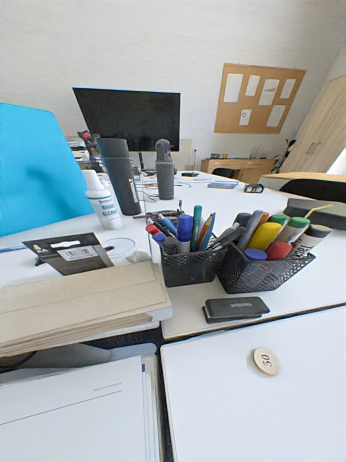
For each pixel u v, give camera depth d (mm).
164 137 1938
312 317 178
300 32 1662
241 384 126
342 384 126
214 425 107
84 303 129
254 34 1625
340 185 625
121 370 136
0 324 113
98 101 1583
